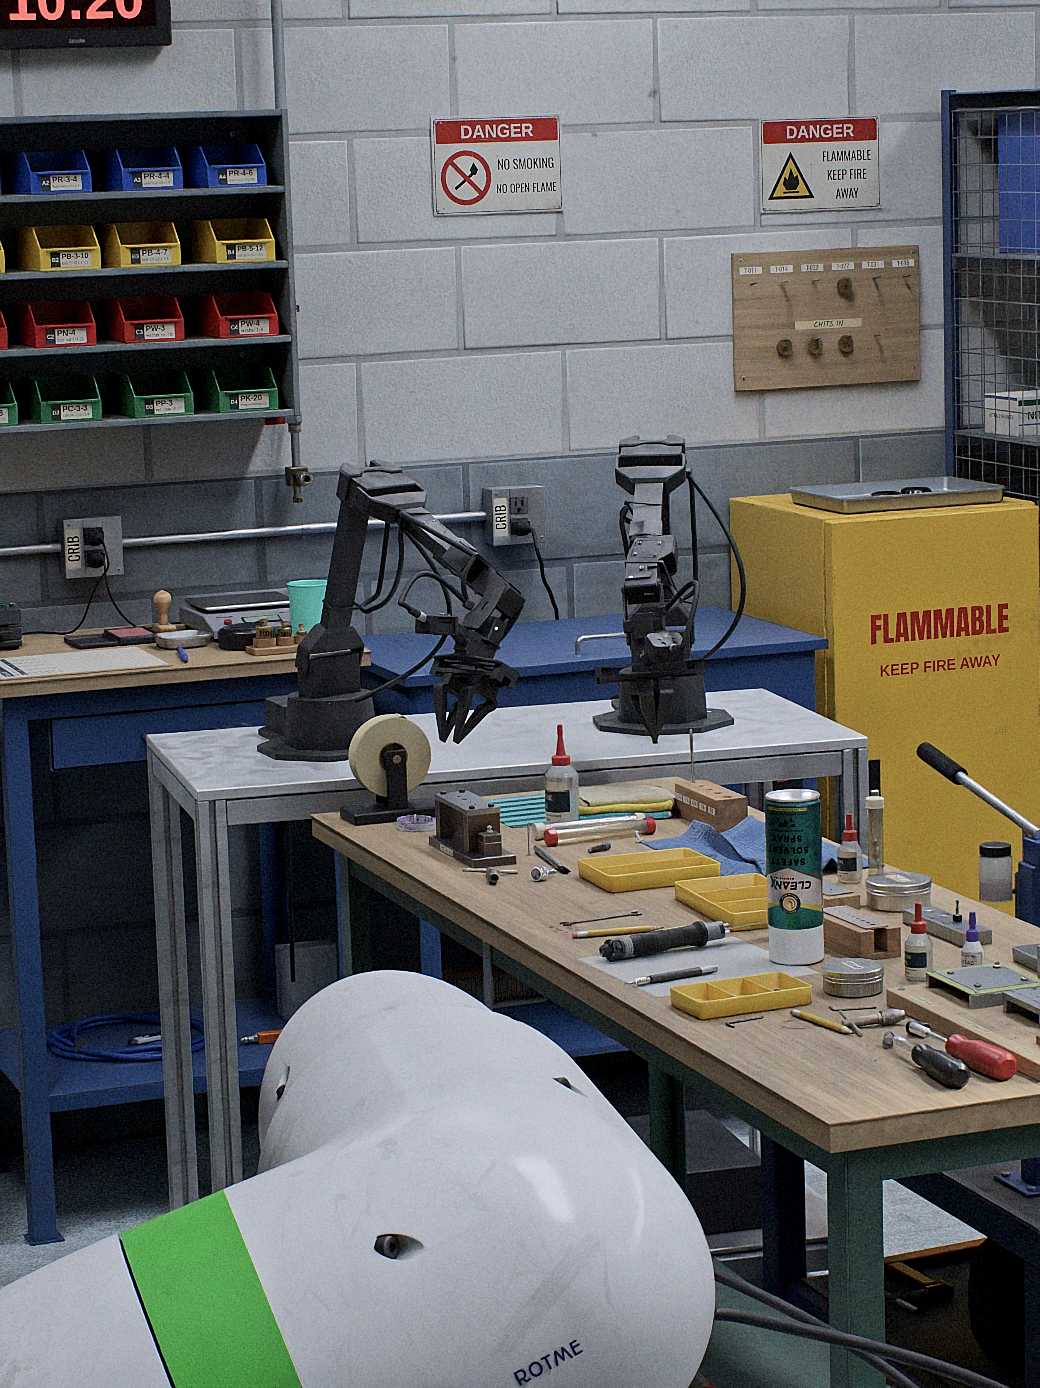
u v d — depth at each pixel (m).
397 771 4.589
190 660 5.621
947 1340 4.674
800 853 3.715
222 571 6.112
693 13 6.283
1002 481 6.646
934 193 6.507
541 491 6.249
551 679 5.797
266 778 4.784
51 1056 5.846
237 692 5.623
